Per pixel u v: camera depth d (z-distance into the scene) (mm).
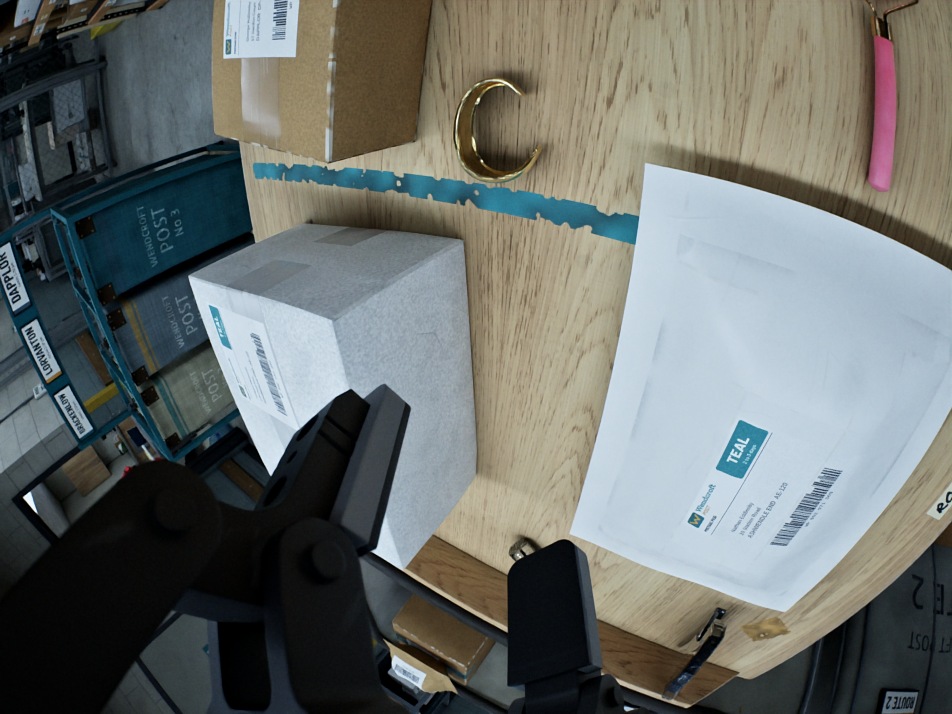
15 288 1170
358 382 267
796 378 173
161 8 1596
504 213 299
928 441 149
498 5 217
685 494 250
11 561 1774
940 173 107
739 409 200
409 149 314
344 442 71
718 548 245
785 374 177
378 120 260
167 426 1646
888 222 147
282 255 335
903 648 349
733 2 143
